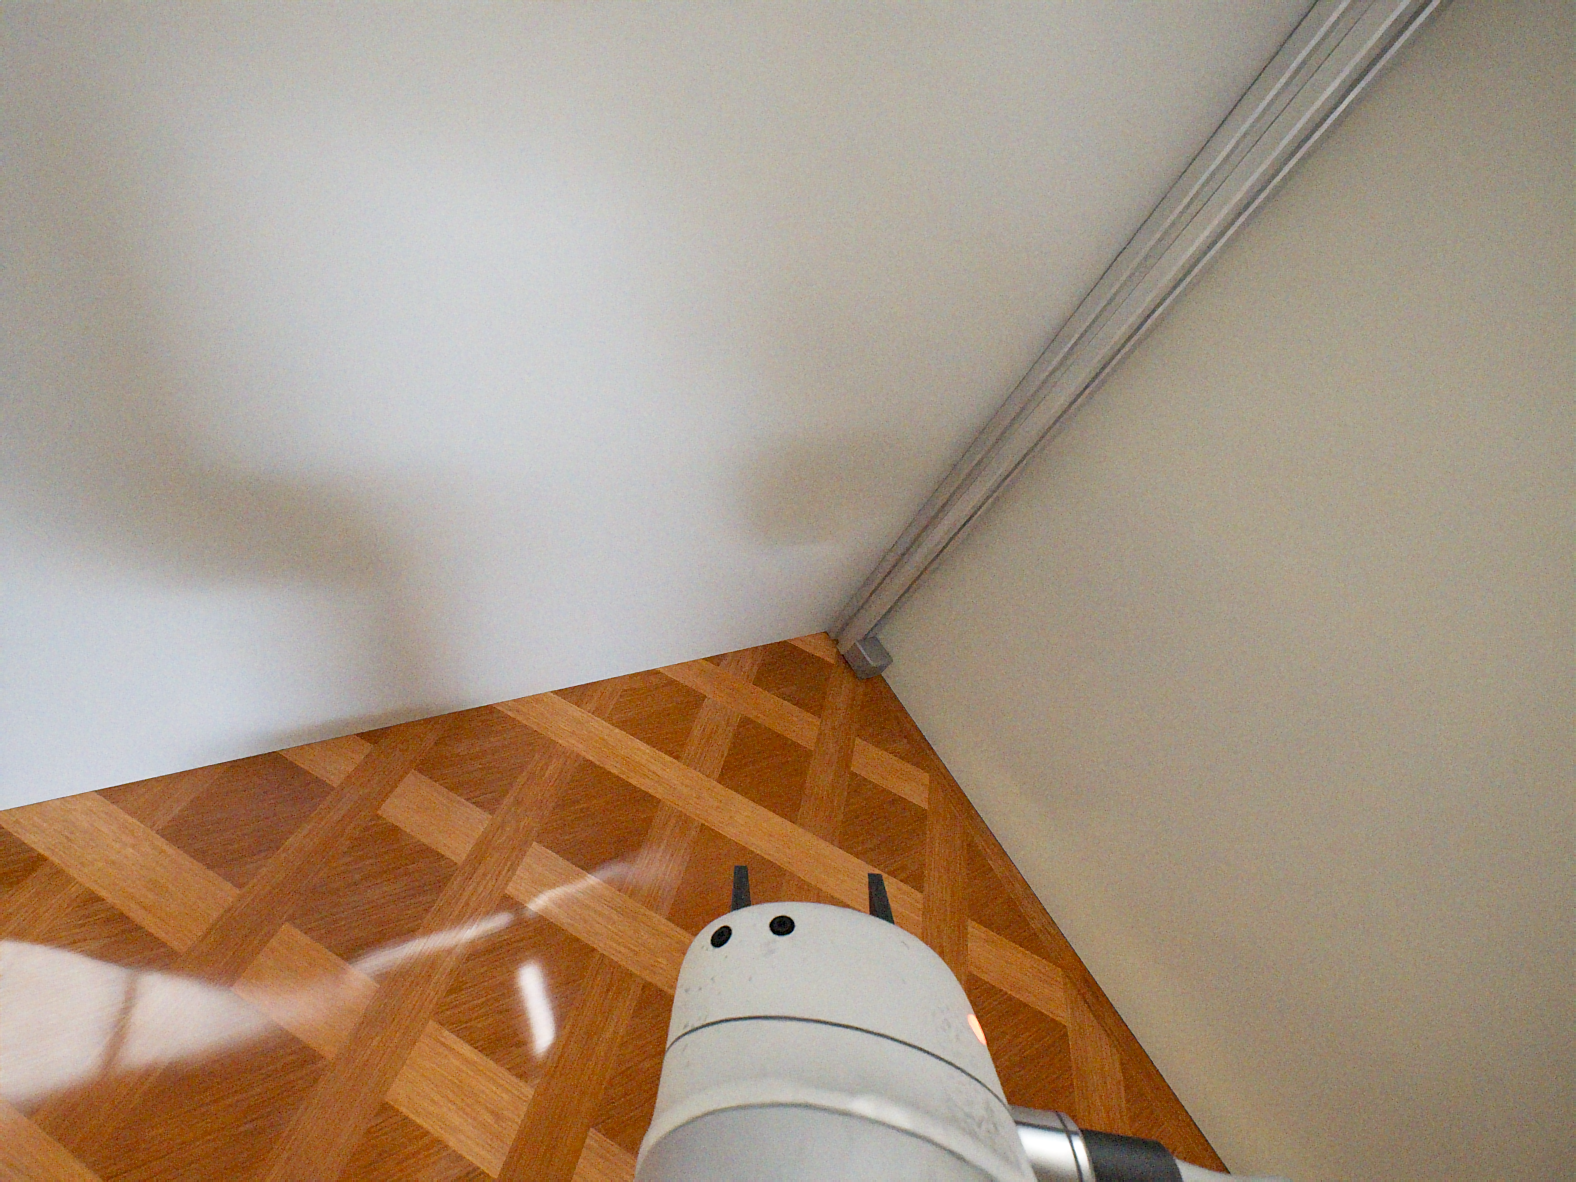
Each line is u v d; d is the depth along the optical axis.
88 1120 0.237
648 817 0.376
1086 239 0.262
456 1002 0.289
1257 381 0.257
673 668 0.467
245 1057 0.260
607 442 0.254
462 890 0.324
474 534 0.269
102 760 0.301
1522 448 0.197
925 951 0.128
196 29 0.121
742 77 0.164
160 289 0.154
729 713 0.448
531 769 0.382
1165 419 0.291
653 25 0.148
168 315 0.159
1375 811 0.241
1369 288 0.224
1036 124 0.208
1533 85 0.187
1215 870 0.296
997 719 0.406
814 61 0.167
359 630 0.294
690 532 0.331
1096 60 0.198
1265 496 0.260
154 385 0.172
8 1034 0.249
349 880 0.316
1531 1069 0.212
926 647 0.458
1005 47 0.183
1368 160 0.220
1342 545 0.239
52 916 0.279
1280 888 0.273
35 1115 0.235
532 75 0.147
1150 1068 0.336
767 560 0.390
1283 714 0.264
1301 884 0.266
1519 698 0.204
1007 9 0.175
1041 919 0.385
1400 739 0.232
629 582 0.349
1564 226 0.185
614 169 0.171
